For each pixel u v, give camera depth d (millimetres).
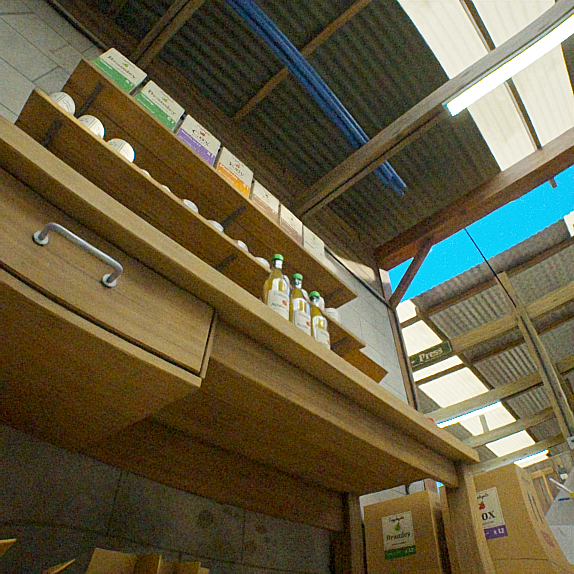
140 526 925
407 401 2579
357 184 3399
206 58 2495
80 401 632
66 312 486
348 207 3601
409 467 1036
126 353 527
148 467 954
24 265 463
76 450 804
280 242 1854
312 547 1325
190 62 2498
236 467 1165
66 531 793
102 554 577
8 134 485
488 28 2424
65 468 861
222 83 2625
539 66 2642
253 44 2455
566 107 2914
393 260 3610
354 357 1496
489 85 1971
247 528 1173
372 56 2579
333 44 2499
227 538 1099
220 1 2211
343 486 1421
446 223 3307
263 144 3008
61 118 1085
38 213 514
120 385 589
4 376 590
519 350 5028
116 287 561
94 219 570
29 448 820
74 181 548
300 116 2859
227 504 1168
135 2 2147
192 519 1051
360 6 2236
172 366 573
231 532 1122
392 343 2892
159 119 1490
